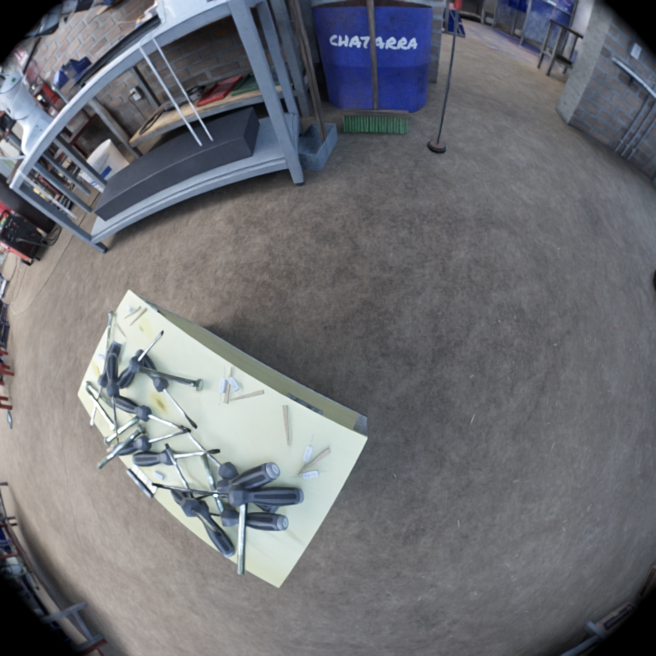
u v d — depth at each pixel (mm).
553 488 493
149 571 543
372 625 433
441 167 865
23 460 778
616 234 674
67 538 576
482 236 761
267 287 808
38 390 900
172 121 1028
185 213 981
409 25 514
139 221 1045
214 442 348
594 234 695
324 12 515
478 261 739
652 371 478
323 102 1108
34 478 722
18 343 1119
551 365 611
